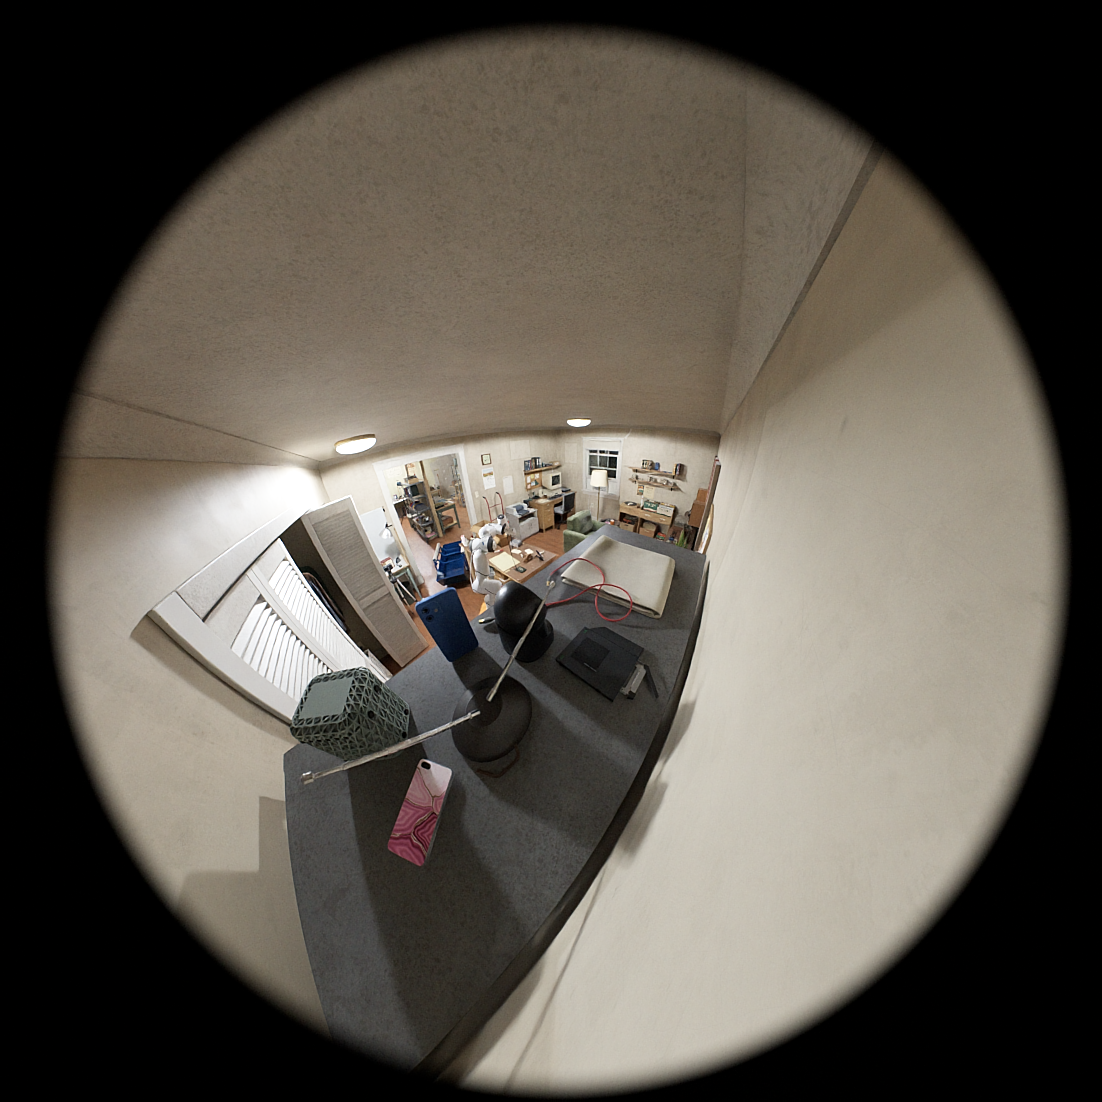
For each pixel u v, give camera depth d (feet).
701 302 0.680
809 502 0.333
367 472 7.447
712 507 3.862
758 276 0.361
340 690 0.602
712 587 1.455
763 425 0.852
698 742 0.479
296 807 0.349
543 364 1.969
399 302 0.594
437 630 1.067
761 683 0.330
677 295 0.677
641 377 2.348
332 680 0.630
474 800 0.605
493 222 0.317
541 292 0.757
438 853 0.409
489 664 1.221
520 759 0.772
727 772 0.271
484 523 10.194
